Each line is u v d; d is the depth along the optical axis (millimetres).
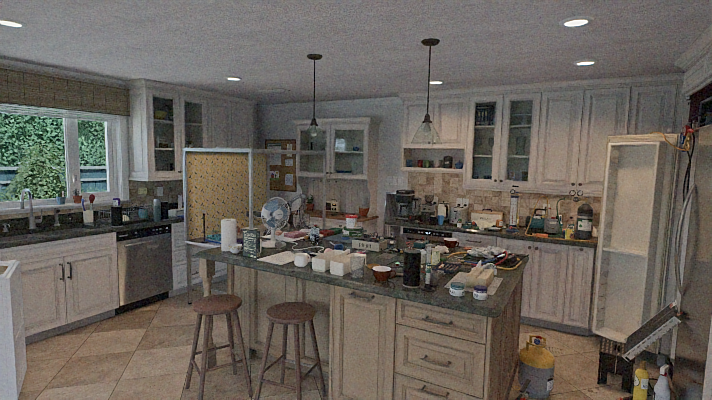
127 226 3978
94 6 2203
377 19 2296
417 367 2199
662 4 2004
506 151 4255
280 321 2429
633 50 2817
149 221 4275
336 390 2479
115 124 4496
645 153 3250
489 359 2000
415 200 4739
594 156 3869
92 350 3313
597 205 4181
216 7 2170
